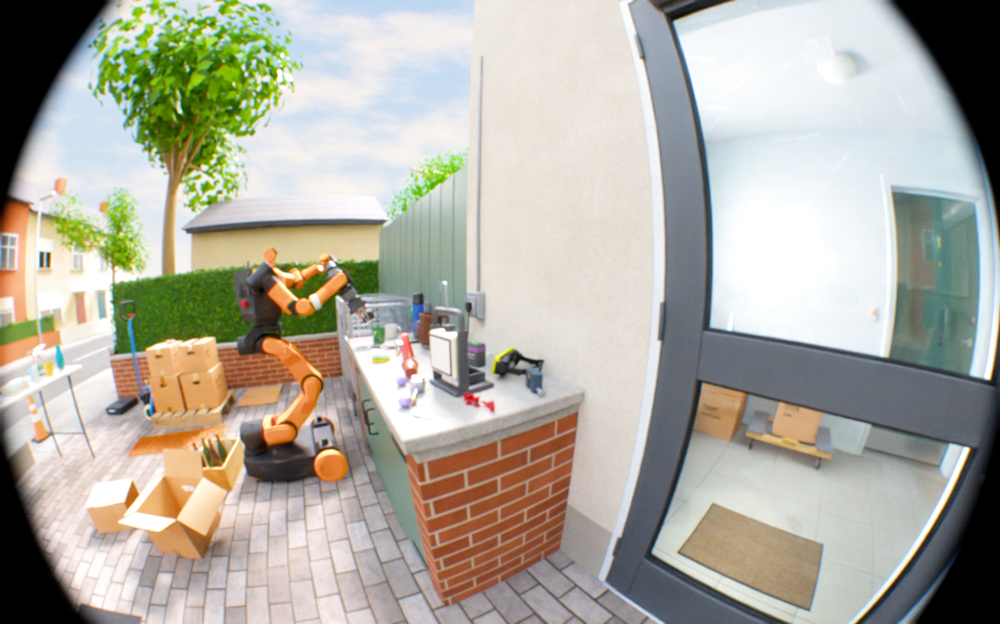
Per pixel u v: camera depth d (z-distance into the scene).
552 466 0.931
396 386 0.947
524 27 0.925
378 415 1.096
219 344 2.502
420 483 0.668
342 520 1.163
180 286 2.177
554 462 0.933
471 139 1.395
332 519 1.154
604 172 0.776
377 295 3.675
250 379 2.727
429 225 1.982
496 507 0.820
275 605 0.586
